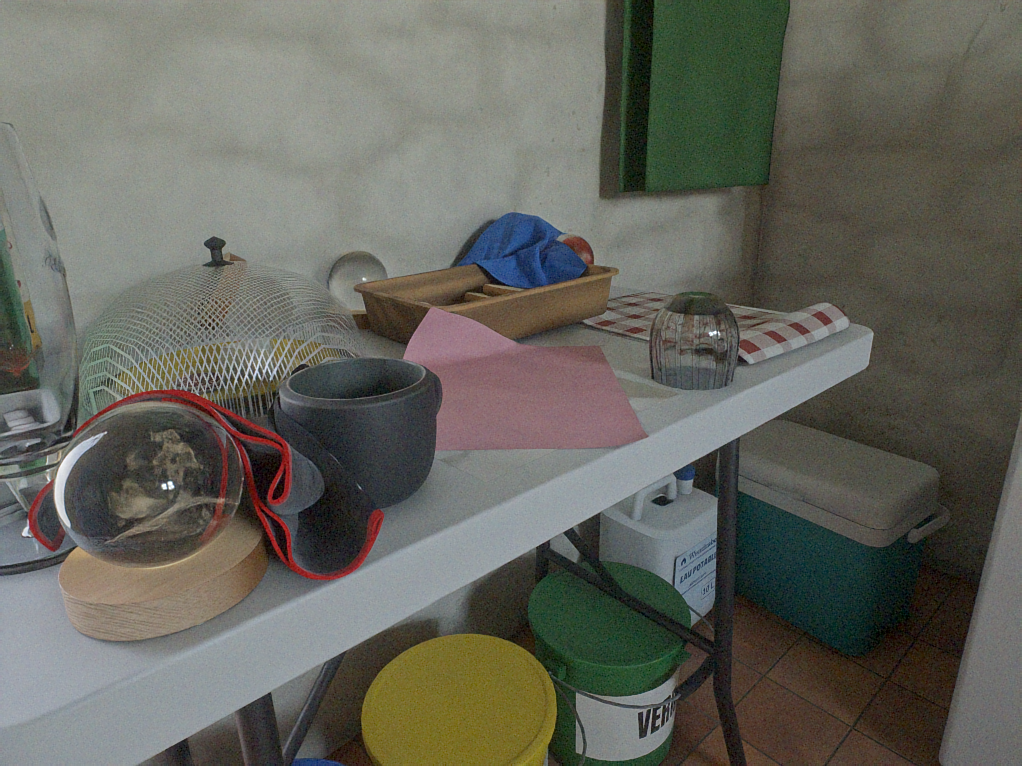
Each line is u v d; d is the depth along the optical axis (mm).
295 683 1020
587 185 1207
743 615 1402
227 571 307
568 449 480
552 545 1375
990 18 1255
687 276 1498
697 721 1141
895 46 1379
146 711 281
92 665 280
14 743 253
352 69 862
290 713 1022
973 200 1334
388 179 924
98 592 294
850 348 745
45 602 321
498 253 983
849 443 1418
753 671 1249
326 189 874
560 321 802
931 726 1128
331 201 881
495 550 410
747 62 1272
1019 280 1310
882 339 1526
